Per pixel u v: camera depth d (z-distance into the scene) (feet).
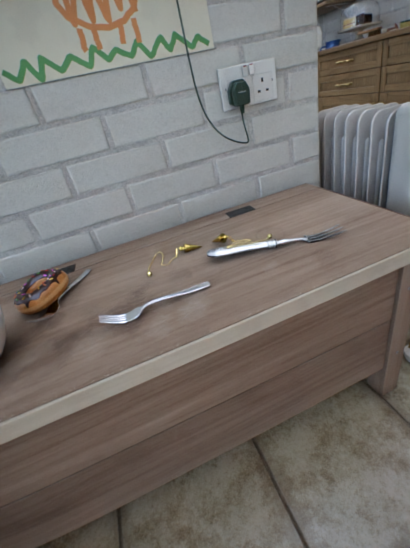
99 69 1.830
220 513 1.900
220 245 1.952
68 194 2.077
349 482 1.904
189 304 1.472
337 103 6.815
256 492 1.959
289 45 2.177
